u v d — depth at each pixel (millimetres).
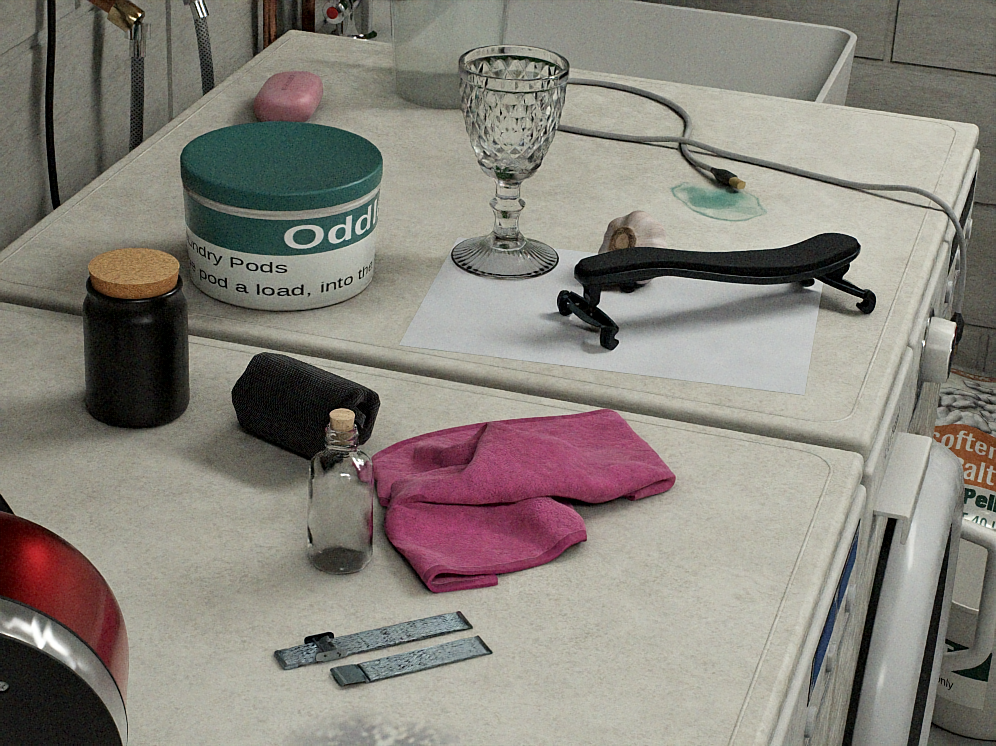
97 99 2242
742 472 1521
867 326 1737
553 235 1870
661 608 1365
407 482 1449
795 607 1372
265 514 1445
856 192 1985
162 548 1402
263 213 1676
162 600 1349
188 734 1231
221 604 1348
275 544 1412
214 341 1666
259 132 1780
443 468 1473
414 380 1622
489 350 1671
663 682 1294
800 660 1364
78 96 2200
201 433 1538
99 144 2263
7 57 2058
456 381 1646
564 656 1314
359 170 1716
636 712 1267
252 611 1343
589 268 1673
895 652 1829
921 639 1848
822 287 1799
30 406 1563
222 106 2112
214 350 1653
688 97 2189
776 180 2002
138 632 1318
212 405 1575
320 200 1677
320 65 2228
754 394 1625
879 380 1654
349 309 1725
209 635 1318
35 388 1587
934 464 1966
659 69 2834
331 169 1716
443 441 1535
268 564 1391
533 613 1354
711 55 2808
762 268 1725
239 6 2554
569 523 1422
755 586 1392
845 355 1689
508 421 1567
